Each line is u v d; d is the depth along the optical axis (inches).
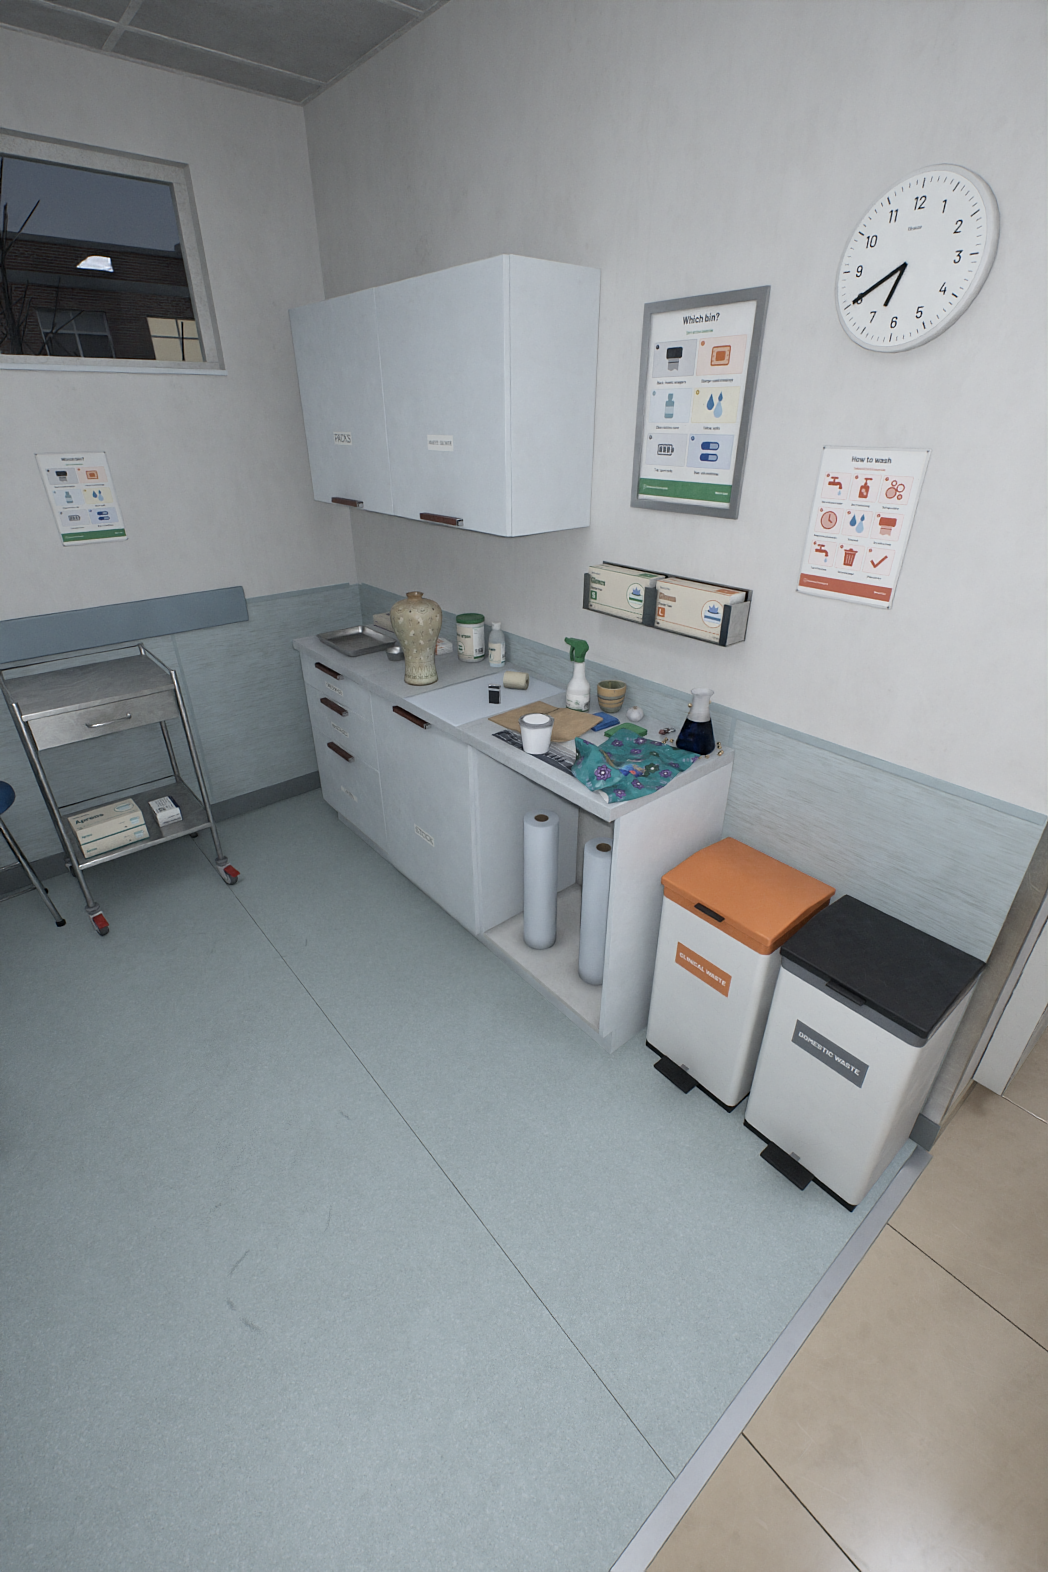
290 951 97.60
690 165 58.65
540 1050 82.26
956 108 44.61
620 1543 46.36
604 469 75.92
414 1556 45.87
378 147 87.79
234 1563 45.63
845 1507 47.84
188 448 103.54
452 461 76.11
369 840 120.64
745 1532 46.80
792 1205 66.07
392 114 84.04
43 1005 88.86
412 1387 53.84
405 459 82.95
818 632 62.80
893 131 47.45
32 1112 75.22
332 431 94.25
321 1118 74.44
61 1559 45.82
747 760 73.29
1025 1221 64.68
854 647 60.68
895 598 56.79
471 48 72.15
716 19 53.69
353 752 107.81
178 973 93.85
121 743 112.83
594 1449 50.57
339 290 104.23
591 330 70.29
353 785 112.15
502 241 76.99
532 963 88.73
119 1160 70.33
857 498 56.42
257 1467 49.78
